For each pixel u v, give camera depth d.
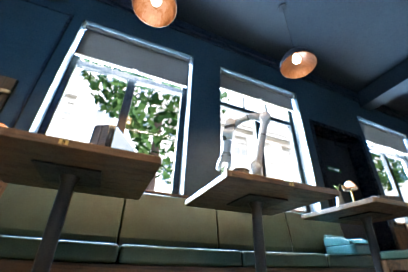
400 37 2.954
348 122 3.423
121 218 1.526
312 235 2.024
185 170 1.957
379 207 1.433
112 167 0.917
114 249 1.080
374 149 3.670
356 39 3.012
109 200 1.508
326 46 3.128
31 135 0.735
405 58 3.251
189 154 2.045
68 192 0.952
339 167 3.170
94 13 2.357
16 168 0.955
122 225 1.448
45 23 2.059
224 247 1.639
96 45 2.268
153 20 1.852
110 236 1.383
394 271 2.548
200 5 2.676
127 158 0.836
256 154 1.311
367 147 3.325
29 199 1.323
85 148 0.787
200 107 2.352
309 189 1.131
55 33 2.054
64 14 2.194
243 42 3.113
